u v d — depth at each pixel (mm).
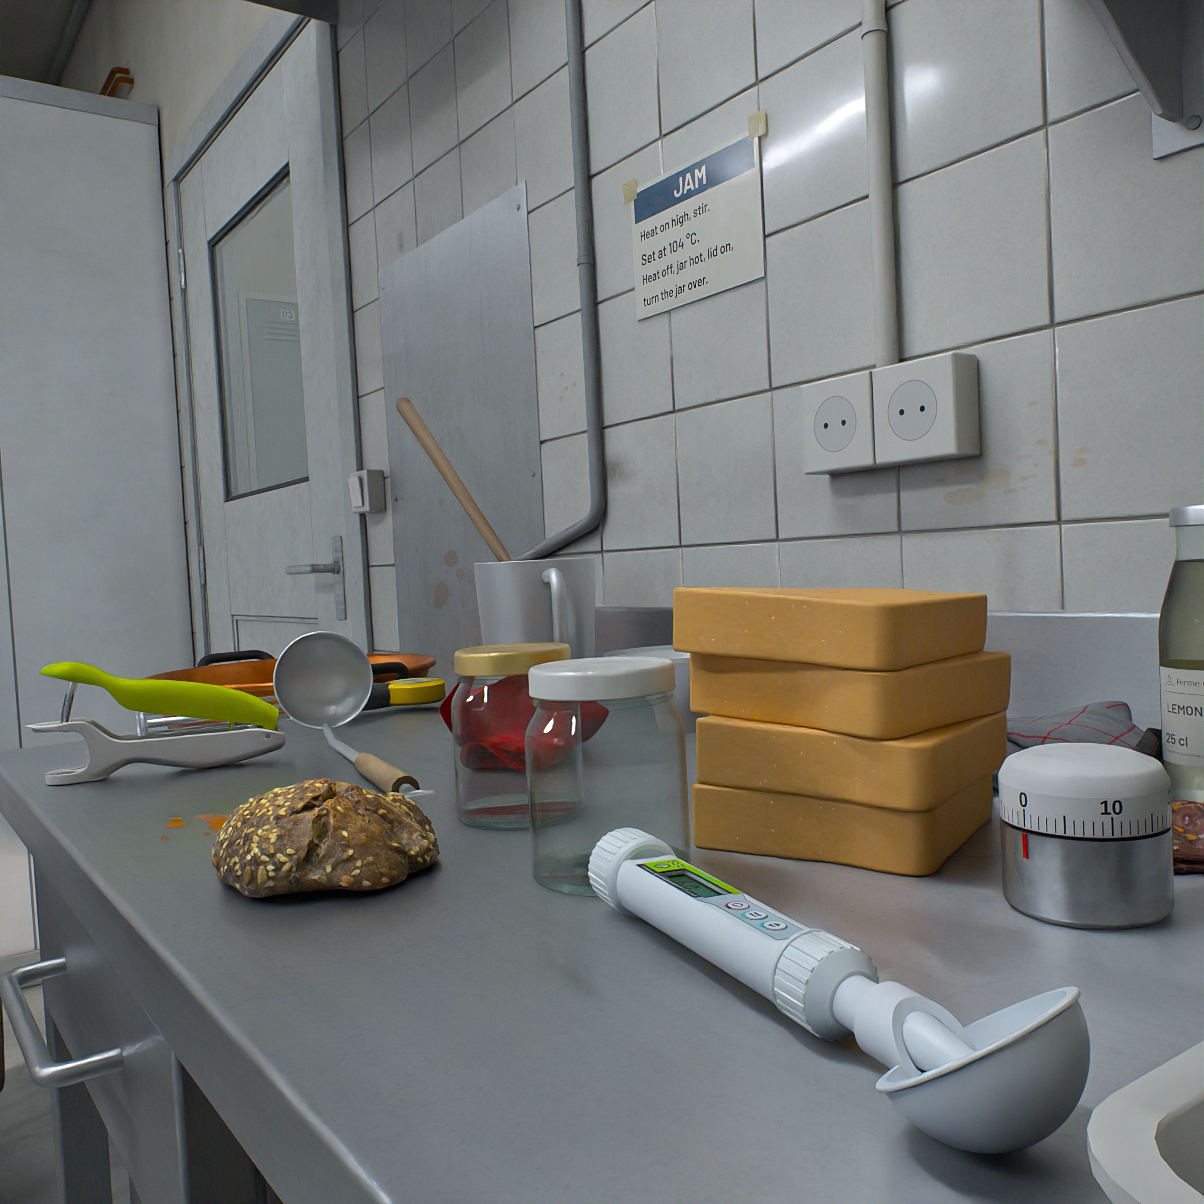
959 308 879
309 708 936
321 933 430
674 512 1196
